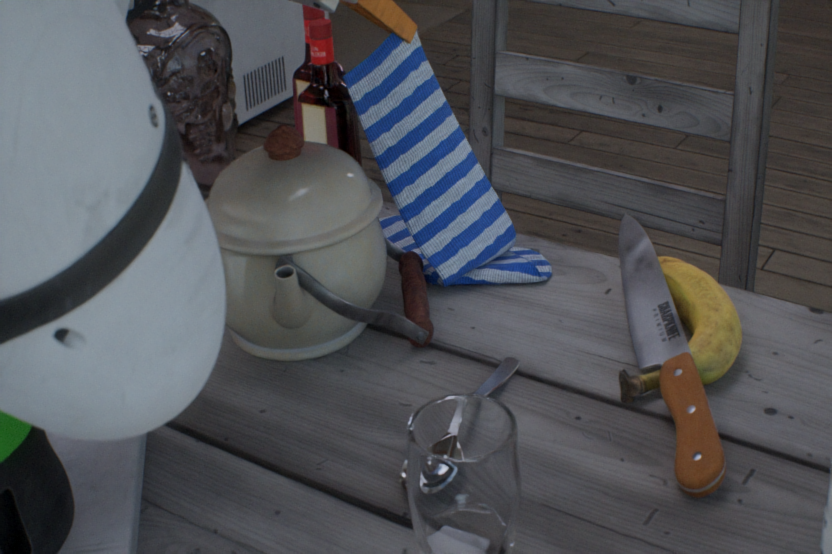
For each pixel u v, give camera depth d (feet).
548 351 2.888
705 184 10.398
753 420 2.580
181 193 1.601
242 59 11.889
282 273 2.674
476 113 5.091
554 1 4.723
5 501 2.165
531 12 15.485
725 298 2.796
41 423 1.669
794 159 10.791
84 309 1.502
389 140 3.109
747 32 4.247
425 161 3.123
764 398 2.649
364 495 2.455
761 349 2.828
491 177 5.143
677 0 4.395
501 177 5.111
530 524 2.338
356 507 2.428
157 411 1.666
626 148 11.221
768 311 2.980
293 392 2.810
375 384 2.815
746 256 4.493
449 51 14.202
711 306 2.765
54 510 2.247
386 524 2.374
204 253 1.661
